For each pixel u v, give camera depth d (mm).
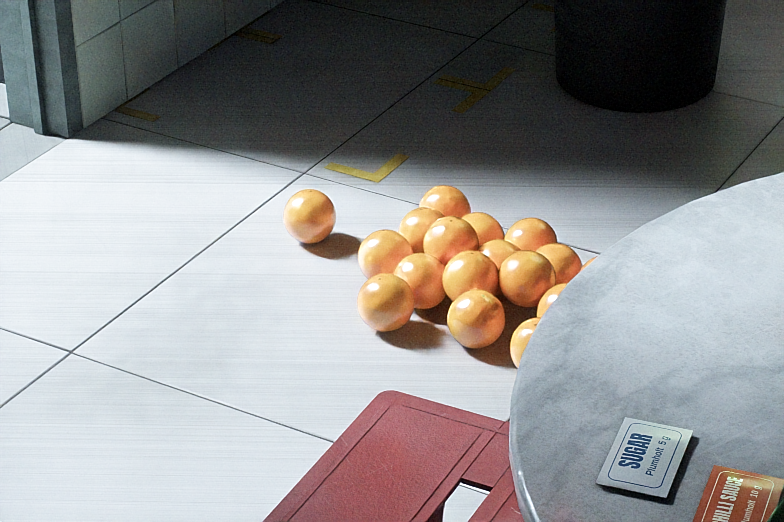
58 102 3232
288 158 3191
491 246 2784
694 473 1231
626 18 3226
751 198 1536
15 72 3252
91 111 3291
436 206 2912
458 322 2660
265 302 2811
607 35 3256
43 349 2711
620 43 3254
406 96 3386
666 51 3258
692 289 1420
